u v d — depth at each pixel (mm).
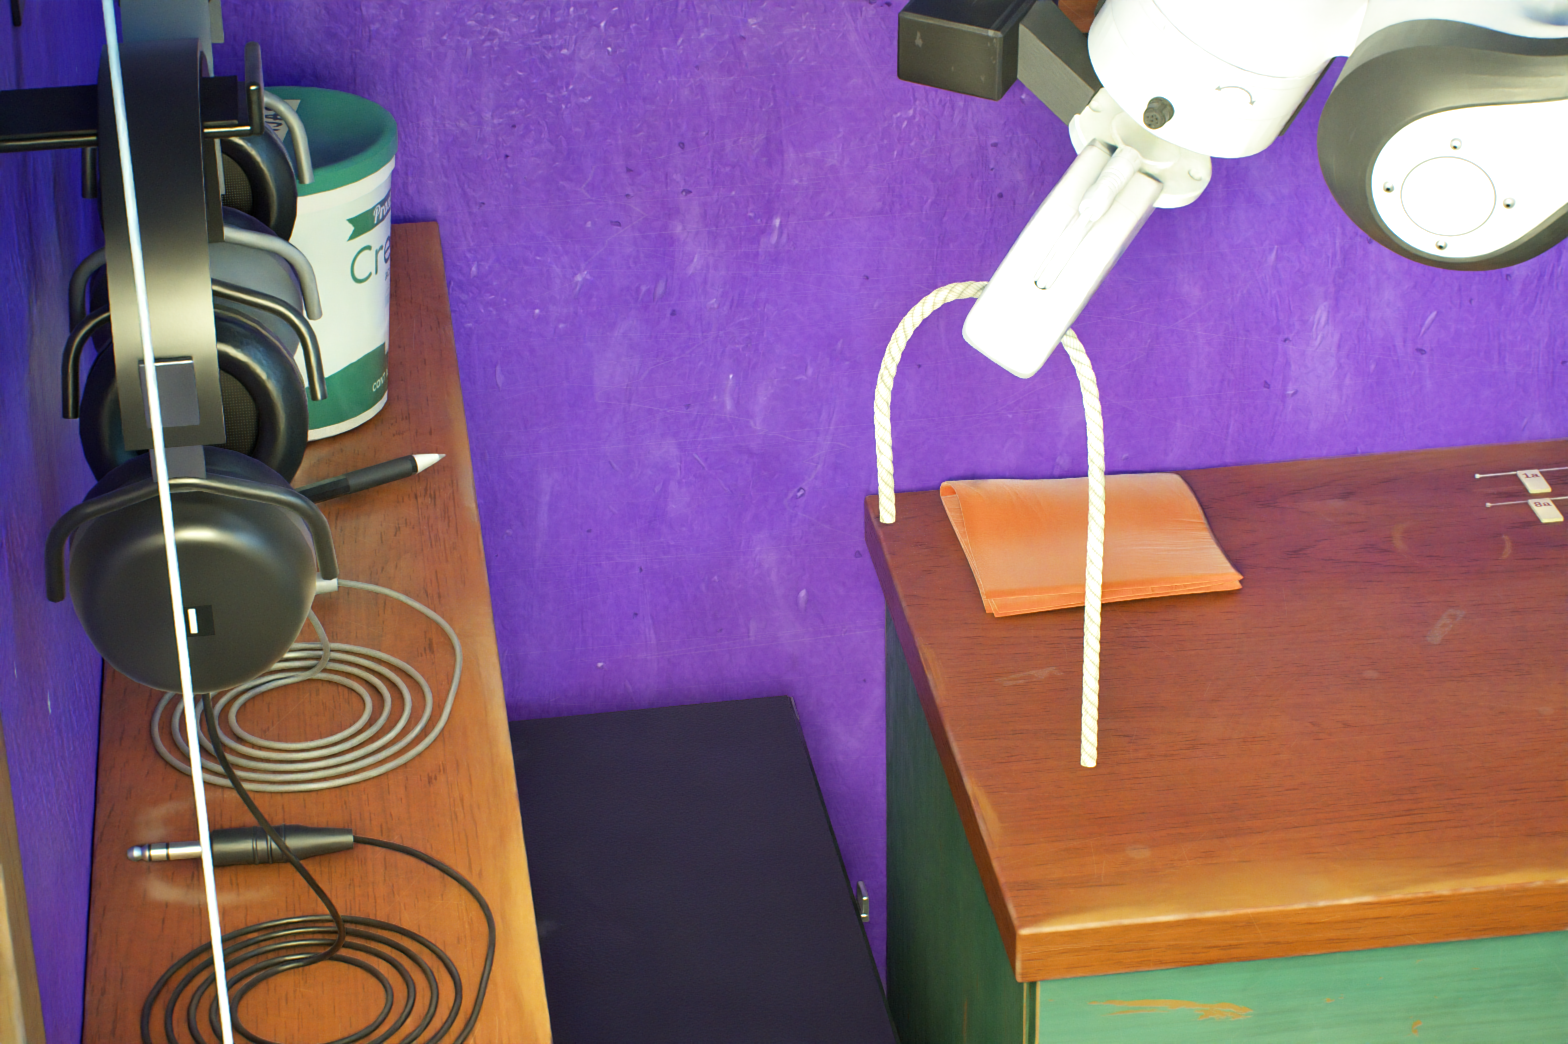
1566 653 1838
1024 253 1415
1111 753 1759
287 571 1107
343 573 1515
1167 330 2012
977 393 2014
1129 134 1470
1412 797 1718
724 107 1913
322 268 1581
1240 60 1388
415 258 1811
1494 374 2054
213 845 1308
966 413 2018
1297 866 1667
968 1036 1867
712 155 1925
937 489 2038
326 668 1443
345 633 1469
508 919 1282
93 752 1379
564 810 1824
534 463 1995
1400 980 1692
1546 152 1284
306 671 1437
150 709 1418
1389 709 1792
